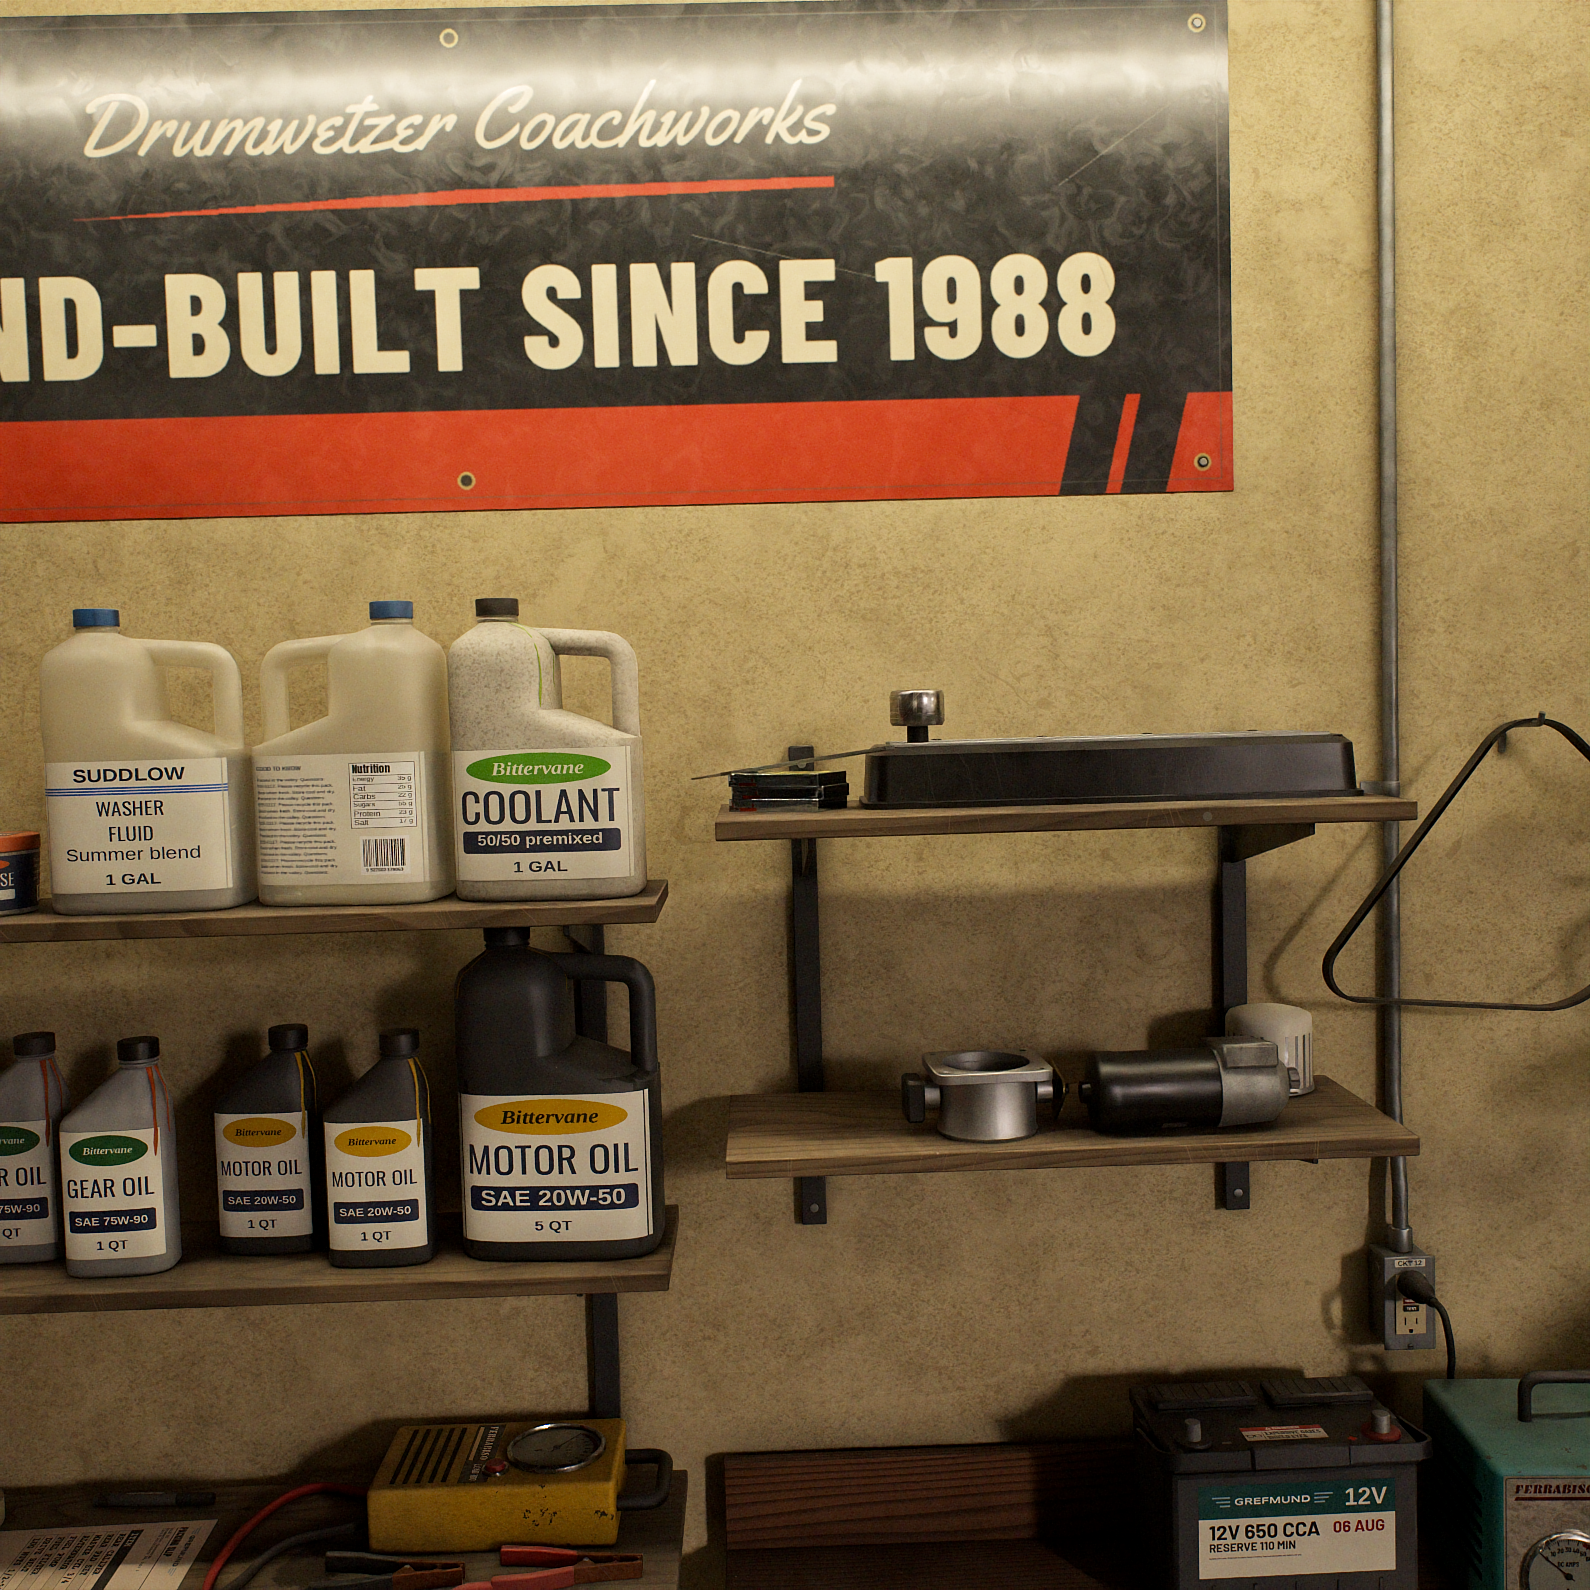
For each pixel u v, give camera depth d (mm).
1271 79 1745
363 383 1740
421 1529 1599
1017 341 1753
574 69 1726
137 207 1725
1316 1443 1582
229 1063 1780
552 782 1551
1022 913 1790
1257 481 1769
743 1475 1778
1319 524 1773
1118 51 1738
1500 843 1797
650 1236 1587
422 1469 1639
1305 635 1779
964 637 1771
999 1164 1500
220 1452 1804
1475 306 1763
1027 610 1771
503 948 1600
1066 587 1771
